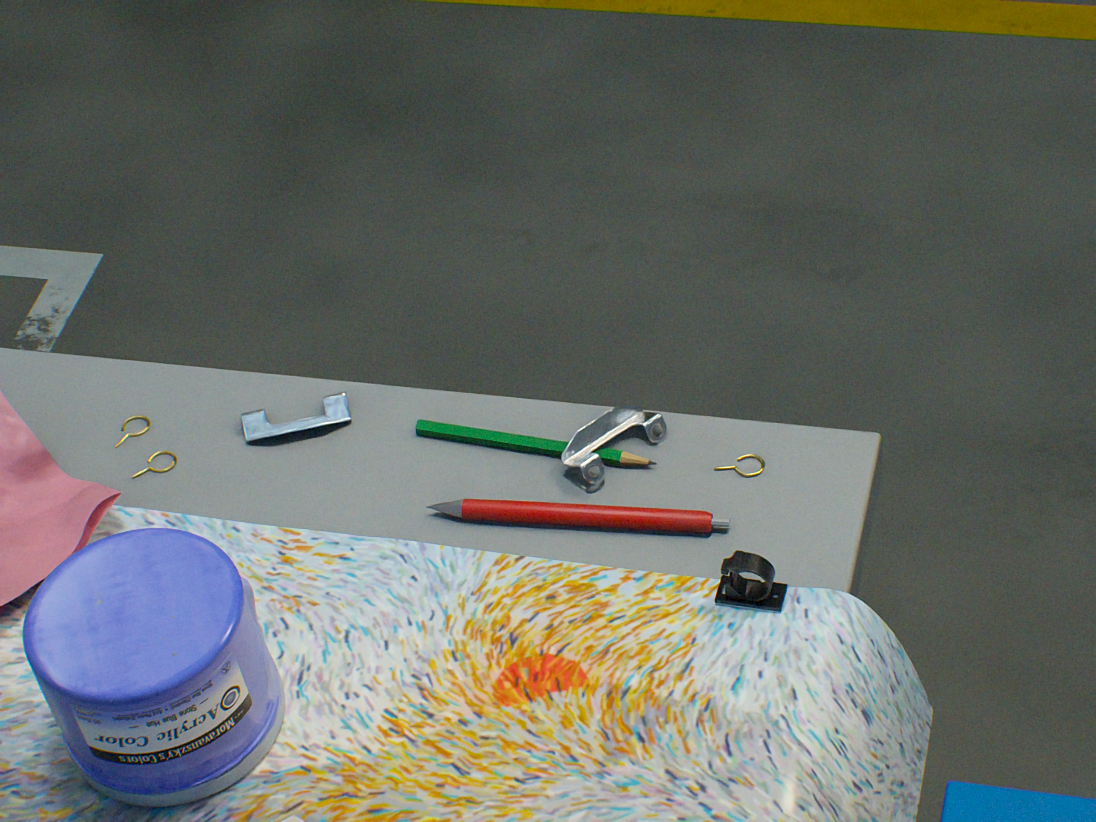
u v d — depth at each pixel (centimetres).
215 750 99.2
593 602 106.4
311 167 283.6
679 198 272.5
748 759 98.8
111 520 113.1
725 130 280.5
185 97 296.3
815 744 99.5
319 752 101.7
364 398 117.4
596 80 290.0
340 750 101.7
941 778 211.9
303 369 258.5
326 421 116.3
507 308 262.2
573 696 102.7
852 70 286.3
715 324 256.9
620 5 300.5
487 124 286.0
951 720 216.3
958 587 227.4
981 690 218.4
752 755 98.9
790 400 247.6
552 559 108.6
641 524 108.7
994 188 268.2
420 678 104.3
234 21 307.0
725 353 253.6
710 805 97.5
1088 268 257.2
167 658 96.3
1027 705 216.6
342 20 304.6
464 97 290.3
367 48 299.7
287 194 280.4
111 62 303.3
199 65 300.8
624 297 261.5
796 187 271.8
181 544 100.6
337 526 111.4
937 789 211.1
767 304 258.3
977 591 226.8
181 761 98.6
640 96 286.9
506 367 255.5
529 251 268.6
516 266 267.0
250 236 275.6
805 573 106.4
